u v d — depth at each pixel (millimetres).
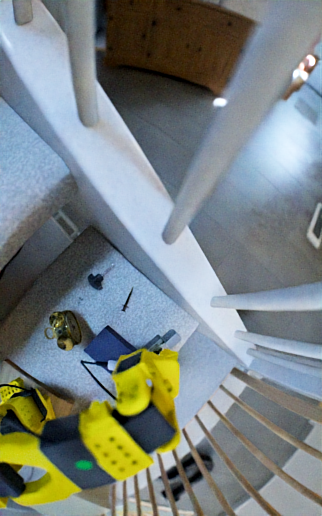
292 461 493
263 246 1056
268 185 1239
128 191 166
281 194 1243
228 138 65
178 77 1541
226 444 615
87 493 147
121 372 117
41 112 111
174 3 785
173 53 1241
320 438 511
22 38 72
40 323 252
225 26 896
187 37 1069
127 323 286
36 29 75
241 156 1277
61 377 228
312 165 1520
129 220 171
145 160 172
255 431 660
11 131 153
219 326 294
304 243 1145
